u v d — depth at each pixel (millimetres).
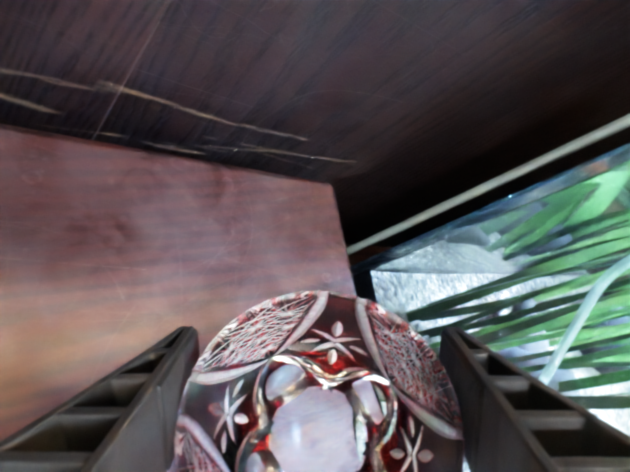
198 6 161
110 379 98
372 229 444
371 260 333
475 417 97
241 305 208
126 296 178
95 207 182
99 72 179
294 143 263
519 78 239
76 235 174
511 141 310
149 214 195
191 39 175
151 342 178
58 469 73
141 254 187
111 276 177
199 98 209
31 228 165
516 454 79
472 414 99
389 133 271
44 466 73
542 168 368
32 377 150
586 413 84
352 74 212
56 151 180
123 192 192
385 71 214
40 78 176
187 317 190
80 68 175
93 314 168
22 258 160
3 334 149
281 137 254
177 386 108
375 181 335
